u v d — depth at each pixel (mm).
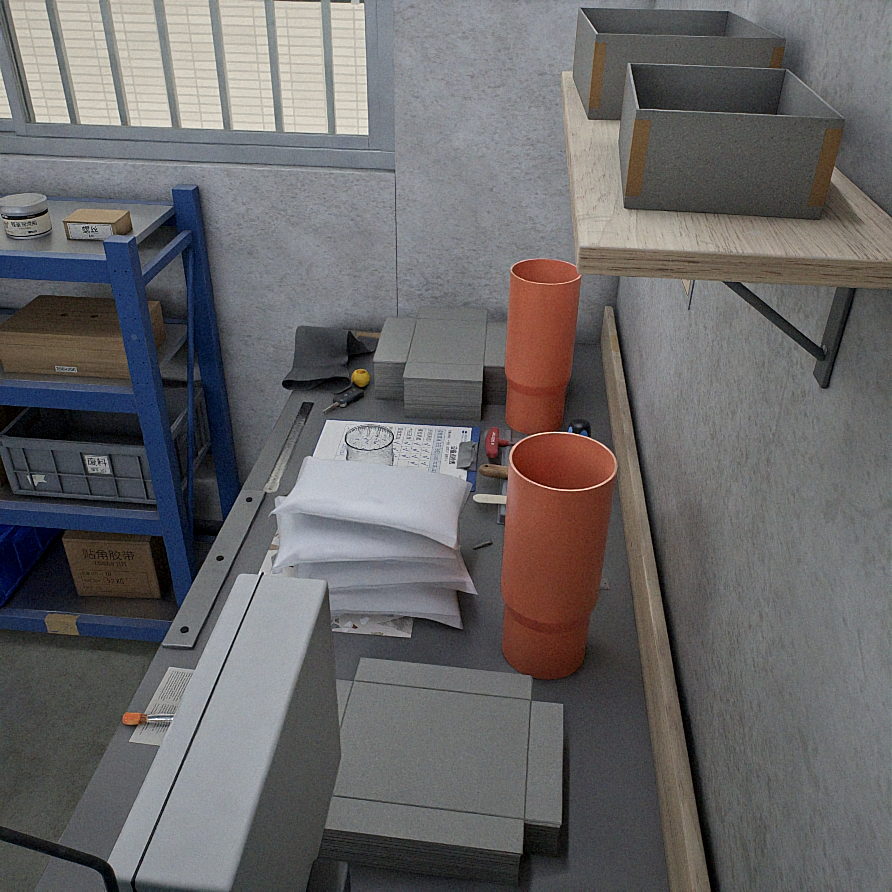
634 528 1340
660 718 1036
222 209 2022
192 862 484
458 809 936
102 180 2013
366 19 1817
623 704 1140
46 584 2348
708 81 657
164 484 1950
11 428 2037
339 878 684
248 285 2119
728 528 886
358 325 2148
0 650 2300
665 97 668
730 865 801
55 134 2014
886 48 566
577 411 1798
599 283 2028
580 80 852
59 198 2009
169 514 1996
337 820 923
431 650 1217
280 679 599
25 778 1968
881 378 541
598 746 1083
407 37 1784
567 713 1126
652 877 938
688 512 1084
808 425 668
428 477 1267
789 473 706
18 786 1950
